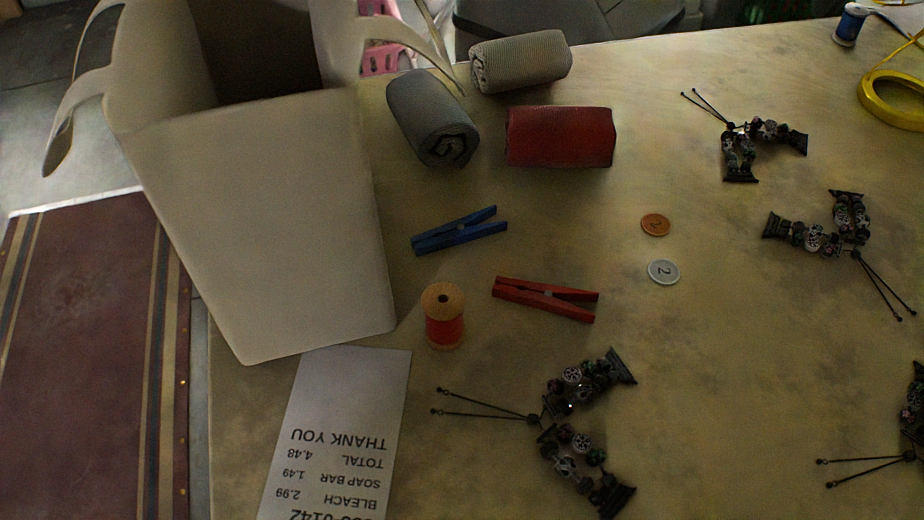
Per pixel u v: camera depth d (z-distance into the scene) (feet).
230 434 1.233
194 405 4.424
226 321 1.191
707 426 1.235
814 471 1.162
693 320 1.406
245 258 1.078
